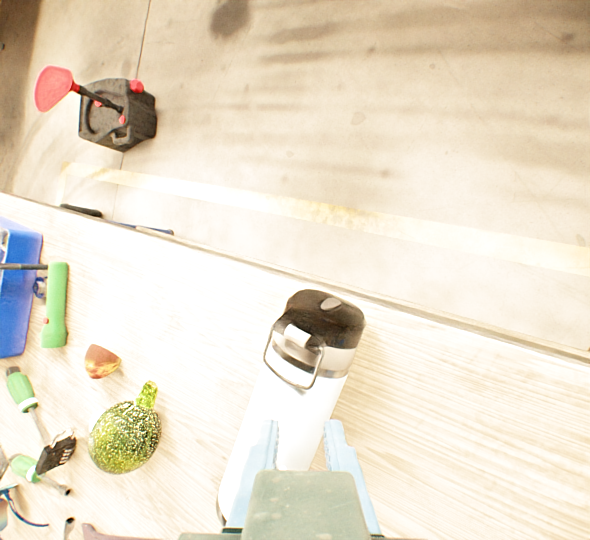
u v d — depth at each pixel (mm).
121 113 1550
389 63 1114
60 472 590
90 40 1920
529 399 271
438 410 303
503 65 960
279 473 100
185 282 453
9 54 2401
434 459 304
